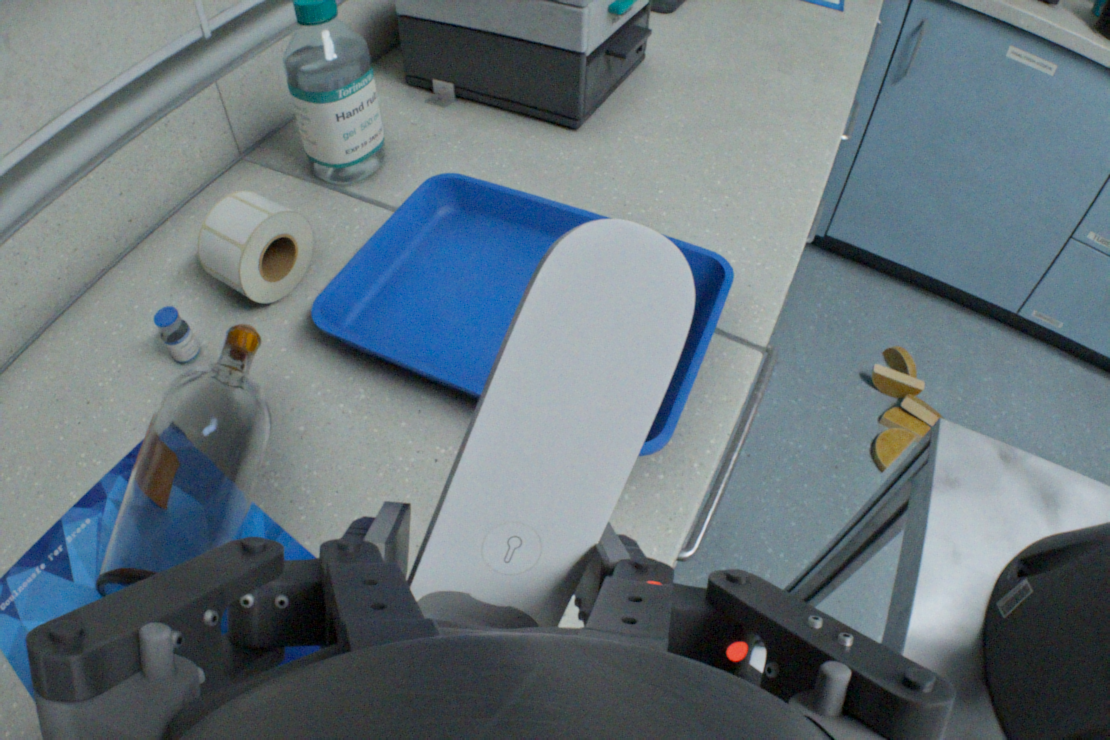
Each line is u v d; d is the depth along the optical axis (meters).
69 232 0.531
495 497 0.146
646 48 0.840
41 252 0.511
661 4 0.920
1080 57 1.084
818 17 0.939
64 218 0.521
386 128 0.718
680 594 0.133
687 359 0.497
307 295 0.561
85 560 0.407
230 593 0.106
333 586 0.098
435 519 0.148
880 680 0.086
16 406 0.487
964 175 1.435
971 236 1.536
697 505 0.442
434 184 0.602
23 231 0.486
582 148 0.690
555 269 0.138
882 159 1.531
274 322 0.542
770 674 0.106
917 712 0.079
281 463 0.461
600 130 0.712
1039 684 0.375
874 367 1.552
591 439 0.146
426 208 0.601
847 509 1.393
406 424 0.482
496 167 0.669
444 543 0.147
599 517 0.150
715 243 0.600
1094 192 1.261
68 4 0.415
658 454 0.466
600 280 0.139
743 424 0.720
